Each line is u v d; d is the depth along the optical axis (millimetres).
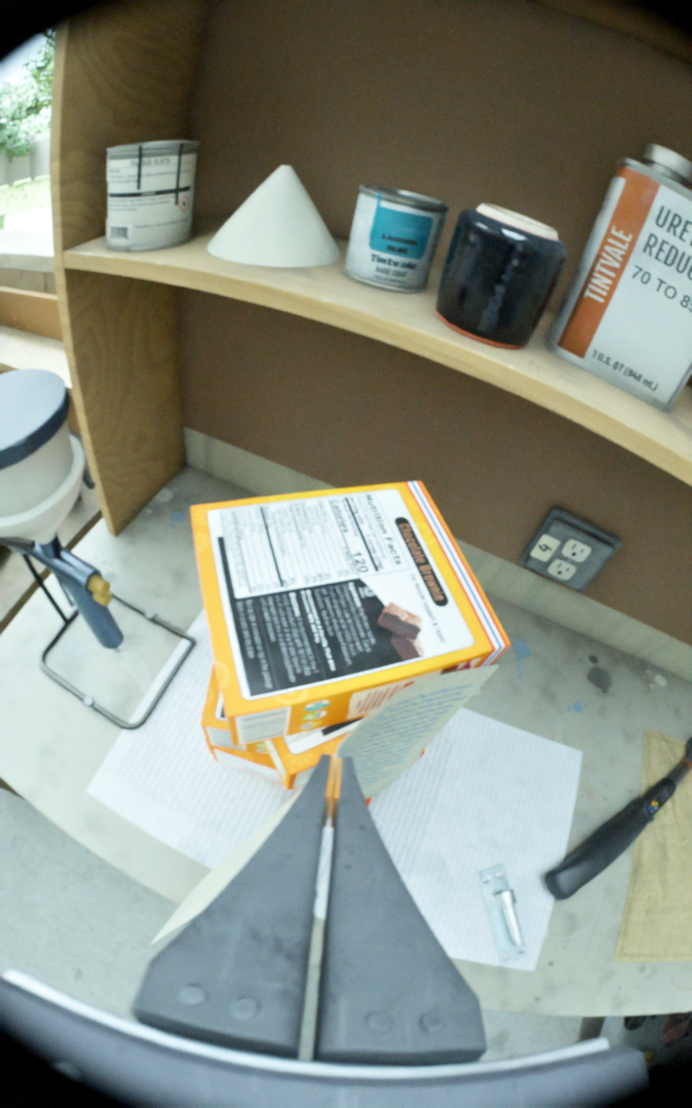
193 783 442
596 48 195
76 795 394
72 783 400
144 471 631
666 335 265
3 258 589
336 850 98
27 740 412
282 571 288
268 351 544
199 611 582
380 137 326
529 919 398
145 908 909
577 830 480
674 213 204
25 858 875
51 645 494
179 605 581
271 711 235
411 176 348
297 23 244
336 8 226
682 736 592
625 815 461
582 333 293
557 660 647
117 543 618
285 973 58
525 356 294
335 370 533
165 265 300
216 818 424
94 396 461
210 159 379
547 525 559
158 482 681
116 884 929
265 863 88
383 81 281
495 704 583
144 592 580
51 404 263
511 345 291
